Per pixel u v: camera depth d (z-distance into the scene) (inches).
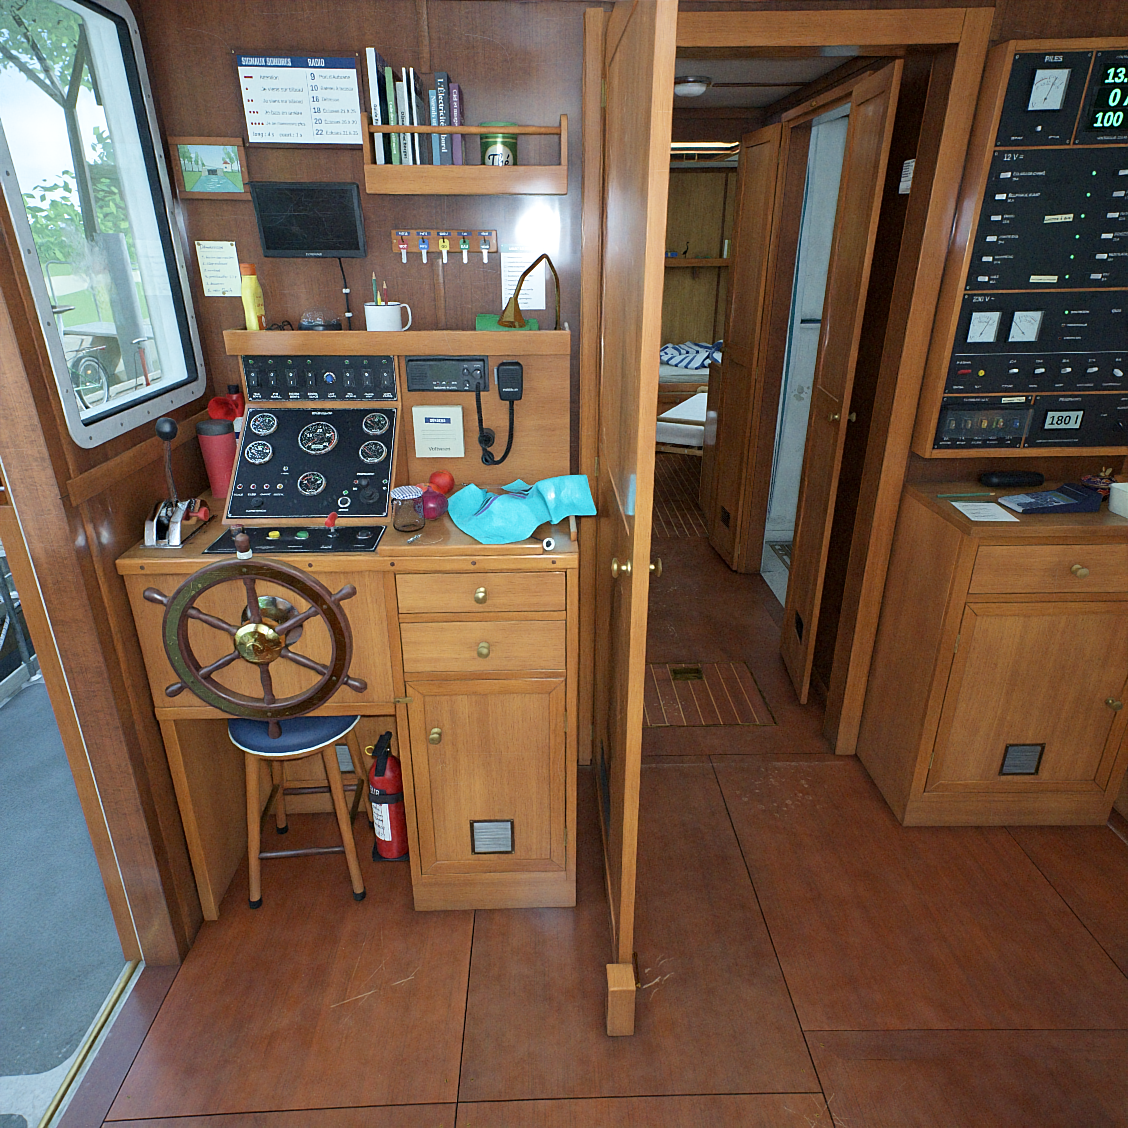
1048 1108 58.30
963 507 75.09
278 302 73.90
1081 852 81.54
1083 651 76.65
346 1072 60.28
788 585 114.15
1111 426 78.02
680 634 124.81
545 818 70.24
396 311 70.80
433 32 66.02
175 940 68.00
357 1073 60.20
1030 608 74.44
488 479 75.87
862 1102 58.34
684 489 196.09
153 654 62.31
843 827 84.44
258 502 66.29
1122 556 72.58
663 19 38.25
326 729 68.89
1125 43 65.35
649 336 44.01
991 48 67.46
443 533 63.50
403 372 71.62
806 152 119.90
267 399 71.34
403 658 63.20
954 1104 58.36
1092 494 73.15
